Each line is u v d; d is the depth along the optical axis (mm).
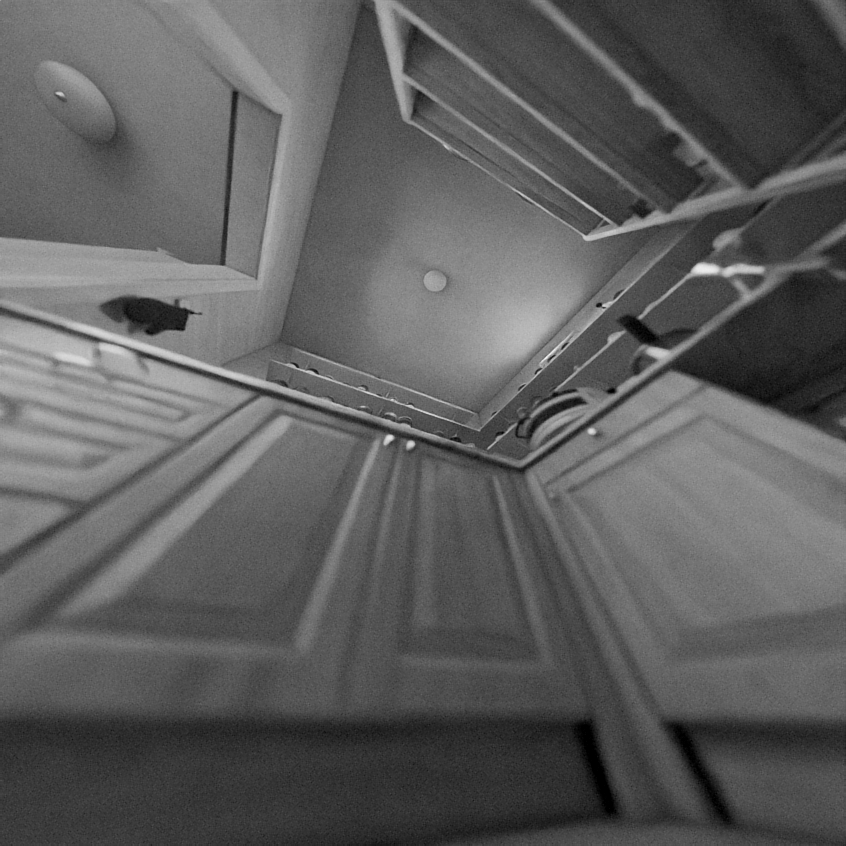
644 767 426
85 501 411
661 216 965
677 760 411
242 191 1283
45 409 507
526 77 735
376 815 321
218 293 1345
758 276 649
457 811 348
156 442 537
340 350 2386
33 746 272
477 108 951
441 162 1556
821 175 566
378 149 1521
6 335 599
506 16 670
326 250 1861
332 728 362
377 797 332
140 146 1519
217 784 296
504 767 400
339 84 1350
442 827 333
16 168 1586
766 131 617
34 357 582
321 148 1484
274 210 1378
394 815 326
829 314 642
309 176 1517
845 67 555
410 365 2486
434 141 1498
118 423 539
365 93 1383
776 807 359
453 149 1229
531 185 1307
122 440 512
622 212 1148
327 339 2315
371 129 1469
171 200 1682
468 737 410
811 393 762
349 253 1873
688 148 730
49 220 1756
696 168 788
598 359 1299
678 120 606
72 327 677
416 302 2097
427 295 2061
